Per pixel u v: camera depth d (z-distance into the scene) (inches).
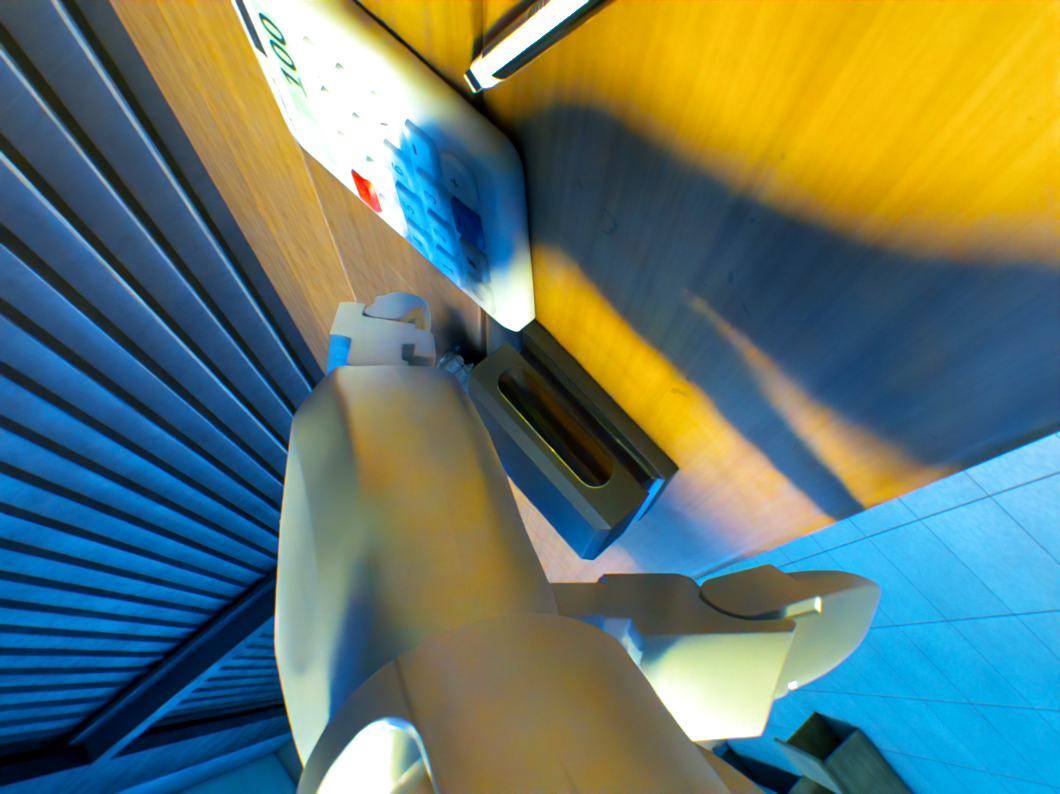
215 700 150.46
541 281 11.40
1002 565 73.46
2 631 66.10
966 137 4.56
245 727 170.70
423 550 5.34
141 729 107.34
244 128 21.80
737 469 10.18
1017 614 76.68
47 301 41.64
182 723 155.17
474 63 8.07
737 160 6.29
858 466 7.80
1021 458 62.31
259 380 64.42
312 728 5.67
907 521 81.63
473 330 16.29
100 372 49.31
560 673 4.35
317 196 20.11
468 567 5.34
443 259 12.13
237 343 56.81
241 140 23.37
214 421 63.97
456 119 9.24
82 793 112.50
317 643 5.54
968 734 103.43
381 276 20.09
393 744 4.98
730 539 12.09
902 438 6.93
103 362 48.84
